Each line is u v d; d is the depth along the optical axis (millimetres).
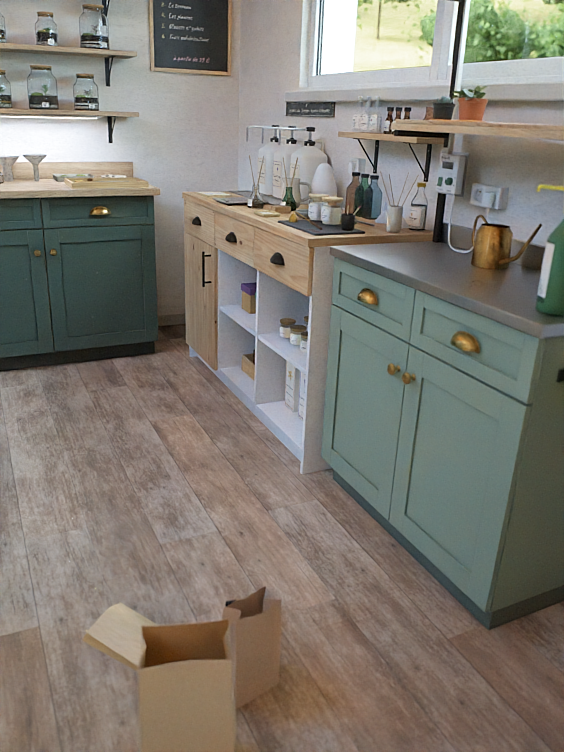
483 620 1745
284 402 2853
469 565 1709
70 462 2489
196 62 3661
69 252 3215
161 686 1172
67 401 3011
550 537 1667
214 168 3933
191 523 2147
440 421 1746
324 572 1938
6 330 3215
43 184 3252
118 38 3454
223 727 1233
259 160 3310
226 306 3082
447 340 1677
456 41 2040
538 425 1484
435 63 2319
